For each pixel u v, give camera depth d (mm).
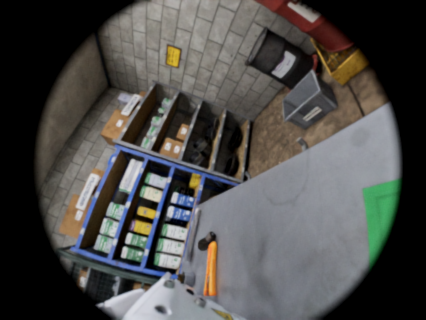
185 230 1603
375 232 53
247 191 201
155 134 1820
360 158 73
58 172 1626
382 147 61
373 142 67
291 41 1334
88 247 1339
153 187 1871
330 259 71
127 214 1527
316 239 85
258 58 1164
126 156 1857
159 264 1384
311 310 66
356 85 825
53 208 1463
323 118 1088
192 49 1649
